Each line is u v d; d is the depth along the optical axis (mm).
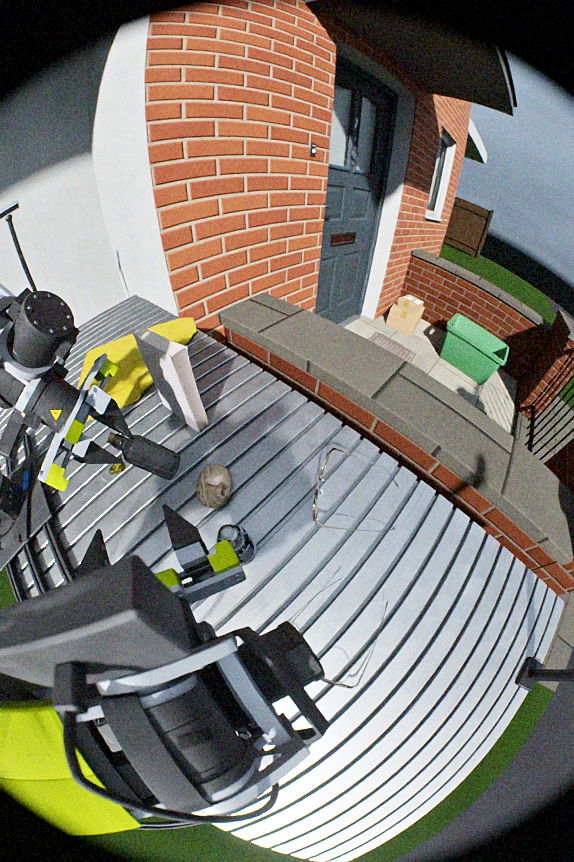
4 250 419
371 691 249
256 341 889
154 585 69
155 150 329
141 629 51
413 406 682
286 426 504
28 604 50
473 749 138
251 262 882
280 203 751
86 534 373
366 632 305
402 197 1208
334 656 286
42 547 334
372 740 196
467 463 582
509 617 287
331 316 1921
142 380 547
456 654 267
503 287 3947
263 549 376
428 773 128
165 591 74
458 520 400
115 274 972
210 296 859
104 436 480
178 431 501
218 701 110
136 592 56
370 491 433
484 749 128
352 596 337
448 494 711
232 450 471
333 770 164
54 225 546
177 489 424
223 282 857
